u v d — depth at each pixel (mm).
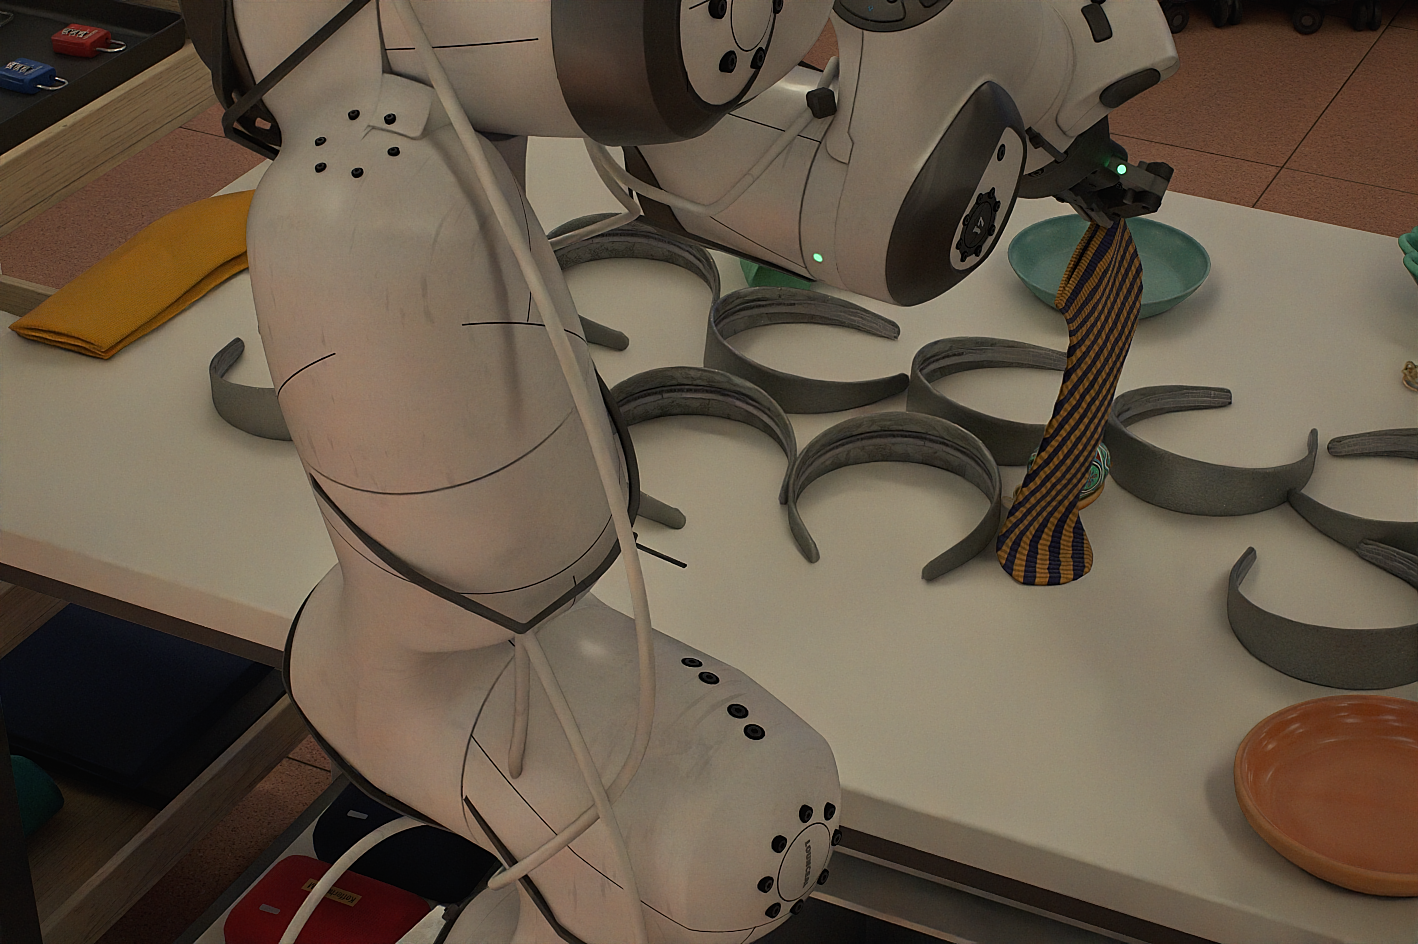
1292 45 4291
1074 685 1567
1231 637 1608
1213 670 1579
